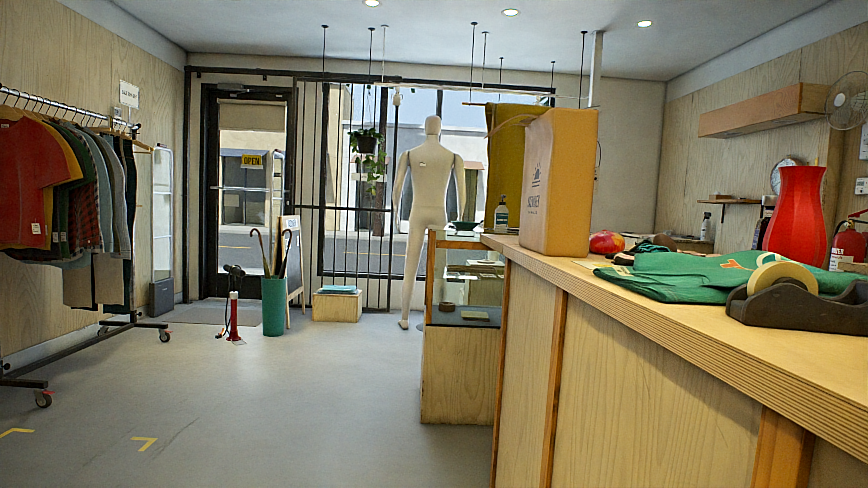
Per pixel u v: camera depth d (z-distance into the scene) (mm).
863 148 2358
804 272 487
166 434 1961
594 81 3419
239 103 4475
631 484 615
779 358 374
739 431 416
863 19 2405
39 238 2121
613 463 675
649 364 589
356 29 3614
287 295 3712
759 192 3052
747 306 487
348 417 2239
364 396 2497
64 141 2131
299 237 4163
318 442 1985
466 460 1905
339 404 2379
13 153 2071
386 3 3112
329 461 1842
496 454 1550
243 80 4384
